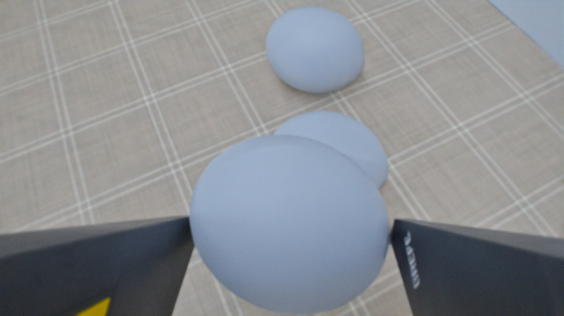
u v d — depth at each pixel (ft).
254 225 0.323
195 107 0.947
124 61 1.029
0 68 1.029
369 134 0.693
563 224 0.780
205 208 0.348
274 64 0.851
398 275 0.738
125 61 1.029
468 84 0.966
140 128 0.920
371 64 1.005
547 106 0.928
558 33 0.959
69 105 0.960
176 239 0.359
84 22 1.111
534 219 0.787
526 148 0.871
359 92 0.960
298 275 0.330
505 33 1.054
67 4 1.153
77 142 0.904
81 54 1.047
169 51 1.044
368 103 0.942
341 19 0.819
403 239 0.378
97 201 0.828
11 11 1.146
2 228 0.801
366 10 1.108
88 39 1.075
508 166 0.849
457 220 0.790
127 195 0.833
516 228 0.778
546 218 0.787
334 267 0.337
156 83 0.988
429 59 1.010
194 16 1.111
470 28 1.065
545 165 0.848
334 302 0.367
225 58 1.026
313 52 0.790
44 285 0.166
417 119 0.916
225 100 0.956
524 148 0.871
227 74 0.998
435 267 0.292
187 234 0.397
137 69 1.014
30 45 1.070
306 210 0.326
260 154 0.355
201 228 0.351
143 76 1.001
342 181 0.356
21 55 1.051
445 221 0.789
